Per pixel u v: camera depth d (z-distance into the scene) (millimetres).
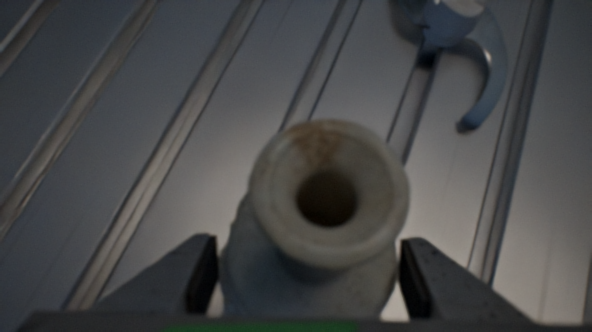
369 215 93
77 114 224
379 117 219
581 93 228
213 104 219
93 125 212
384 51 235
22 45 240
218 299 195
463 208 202
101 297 182
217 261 149
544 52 238
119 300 112
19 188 204
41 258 187
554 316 185
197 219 196
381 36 238
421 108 223
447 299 113
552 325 79
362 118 218
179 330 77
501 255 194
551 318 184
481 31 228
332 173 104
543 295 188
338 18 258
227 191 201
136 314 82
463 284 119
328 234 92
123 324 79
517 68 248
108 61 233
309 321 80
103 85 235
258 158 95
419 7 232
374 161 97
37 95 218
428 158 211
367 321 80
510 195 206
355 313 121
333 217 123
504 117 222
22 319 178
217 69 241
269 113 218
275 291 121
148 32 234
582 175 210
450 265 129
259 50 232
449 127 218
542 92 228
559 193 206
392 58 233
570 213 203
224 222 196
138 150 208
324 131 98
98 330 78
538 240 197
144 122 214
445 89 227
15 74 222
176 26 237
